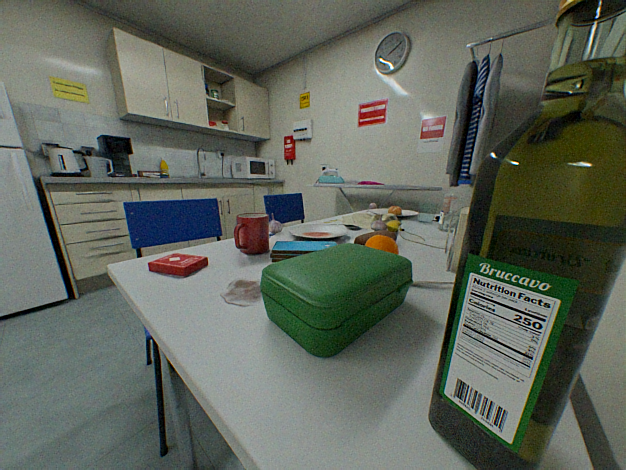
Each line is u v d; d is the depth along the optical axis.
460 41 1.631
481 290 0.128
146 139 2.298
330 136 2.479
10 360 1.119
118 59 1.815
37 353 1.165
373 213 1.173
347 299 0.227
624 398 0.187
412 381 0.212
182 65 2.155
